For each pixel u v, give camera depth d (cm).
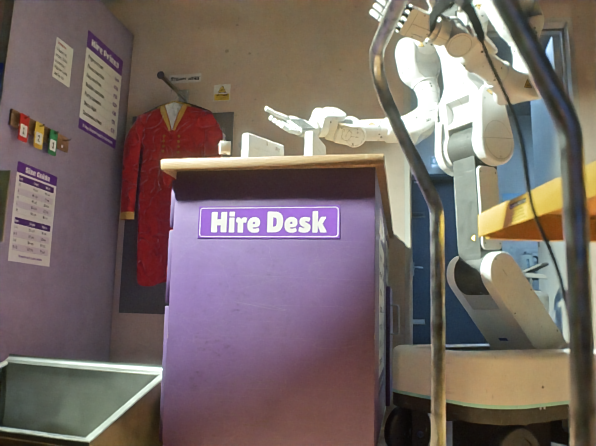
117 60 333.1
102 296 315.5
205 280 163.1
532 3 180.2
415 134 205.5
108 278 322.4
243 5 343.1
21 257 247.0
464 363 162.7
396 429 191.0
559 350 176.5
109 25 323.4
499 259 181.5
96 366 177.6
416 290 662.1
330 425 150.3
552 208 68.0
